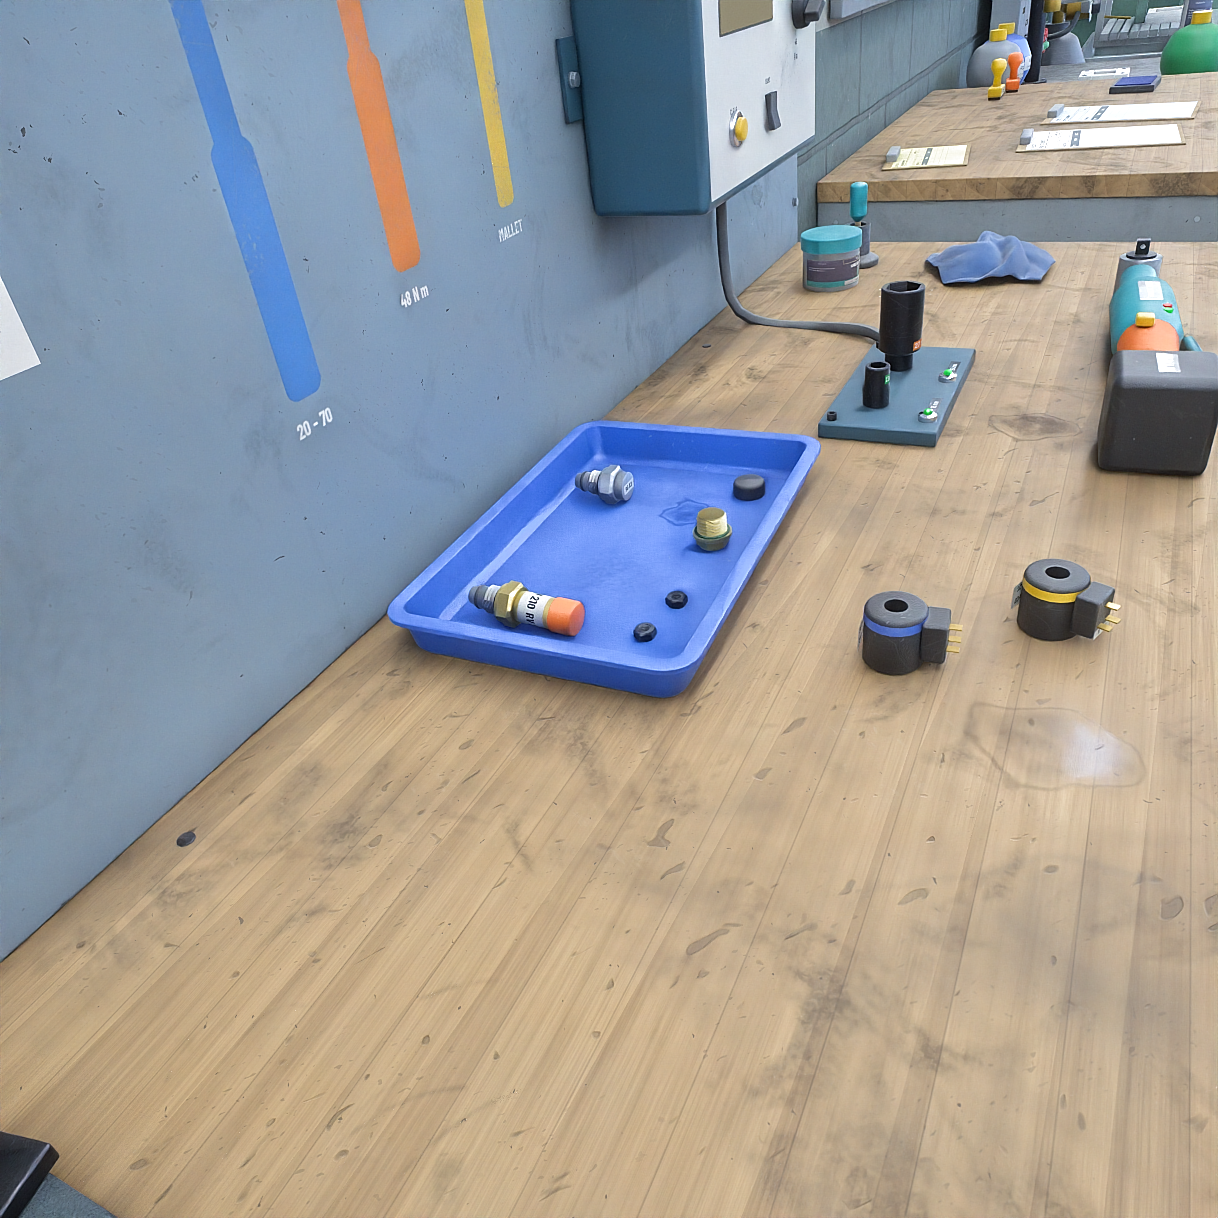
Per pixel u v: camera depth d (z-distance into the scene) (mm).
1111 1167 328
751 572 650
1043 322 998
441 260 662
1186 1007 372
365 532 638
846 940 414
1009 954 399
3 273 405
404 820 505
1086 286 1075
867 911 425
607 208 823
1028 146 1483
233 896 475
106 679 481
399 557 675
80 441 448
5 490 420
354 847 493
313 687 613
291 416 562
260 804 528
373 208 595
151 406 478
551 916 443
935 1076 361
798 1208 329
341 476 609
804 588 642
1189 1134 334
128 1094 393
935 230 1428
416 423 667
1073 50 2773
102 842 495
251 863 492
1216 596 583
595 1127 360
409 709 583
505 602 622
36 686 448
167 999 429
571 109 769
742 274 1191
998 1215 320
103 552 468
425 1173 353
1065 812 458
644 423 814
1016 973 392
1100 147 1421
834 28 1421
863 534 690
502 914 447
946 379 861
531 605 618
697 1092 366
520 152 725
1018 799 468
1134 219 1308
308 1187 354
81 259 434
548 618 611
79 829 481
